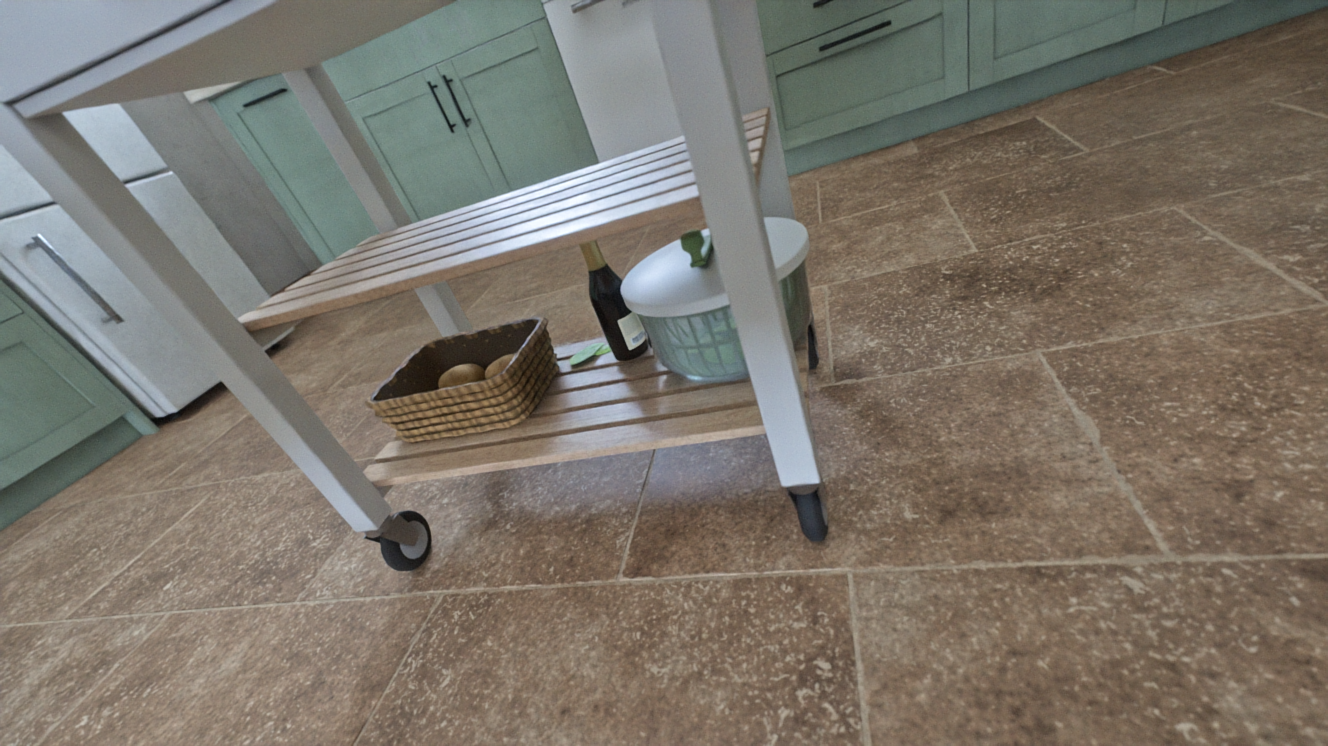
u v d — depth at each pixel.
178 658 1.009
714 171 0.494
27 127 0.603
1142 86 1.680
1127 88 1.711
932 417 0.884
